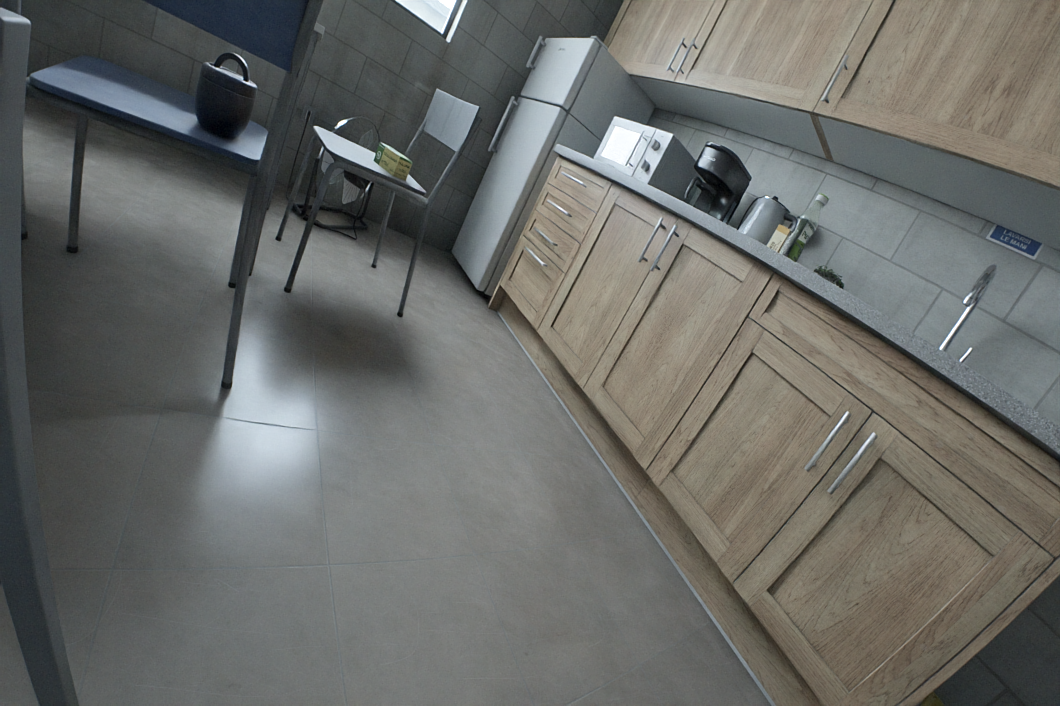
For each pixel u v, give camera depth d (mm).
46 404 551
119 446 585
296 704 474
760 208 1395
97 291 795
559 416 1684
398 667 591
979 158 872
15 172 122
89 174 1119
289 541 654
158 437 643
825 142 1380
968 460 687
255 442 769
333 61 1916
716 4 1662
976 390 667
